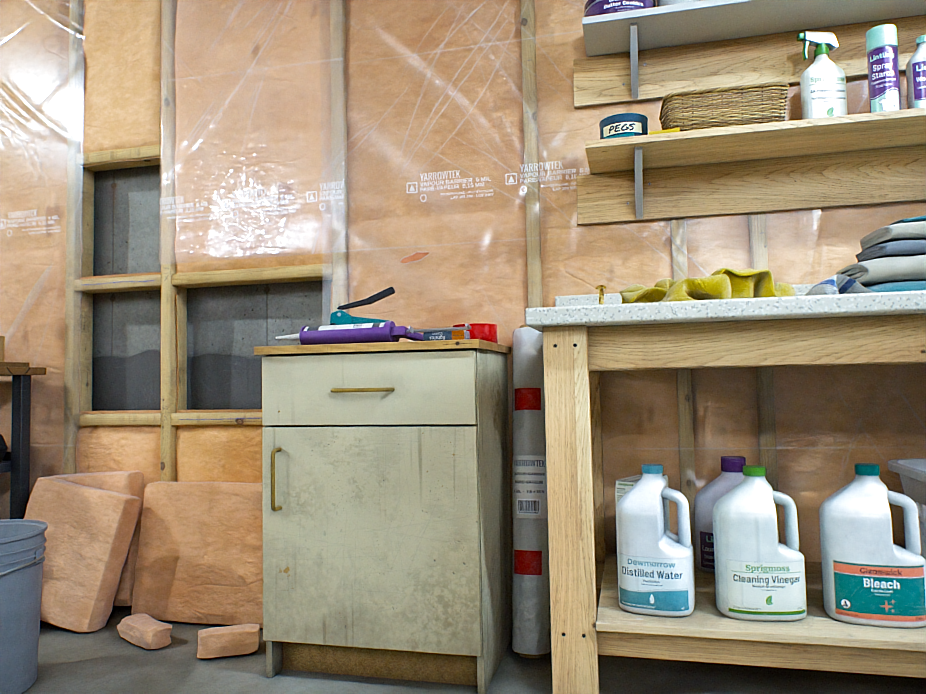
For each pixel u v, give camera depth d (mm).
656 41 1901
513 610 1774
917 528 1335
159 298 2437
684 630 1318
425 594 1578
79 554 2057
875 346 1310
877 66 1660
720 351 1375
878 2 1723
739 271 1445
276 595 1664
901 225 1551
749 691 1553
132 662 1788
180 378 2324
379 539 1611
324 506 1647
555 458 1402
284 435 1681
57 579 2057
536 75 2076
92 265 2467
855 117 1597
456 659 1624
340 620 1623
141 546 2145
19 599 1609
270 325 2330
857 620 1313
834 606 1343
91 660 1807
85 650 1876
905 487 1558
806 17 1789
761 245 1867
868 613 1305
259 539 2054
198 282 2268
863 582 1311
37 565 1660
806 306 1270
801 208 1834
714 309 1307
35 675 1677
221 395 2356
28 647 1636
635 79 1900
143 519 2161
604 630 1352
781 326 1351
